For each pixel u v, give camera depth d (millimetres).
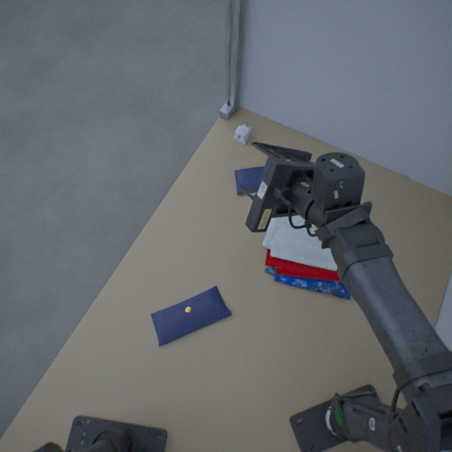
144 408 742
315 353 788
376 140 914
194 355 783
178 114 2011
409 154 901
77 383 759
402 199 941
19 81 2094
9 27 2269
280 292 840
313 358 783
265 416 738
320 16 718
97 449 543
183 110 2023
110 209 1774
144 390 755
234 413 740
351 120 899
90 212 1767
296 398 752
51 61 2159
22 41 2222
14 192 1806
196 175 963
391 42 694
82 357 779
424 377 361
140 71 2135
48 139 1935
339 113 899
